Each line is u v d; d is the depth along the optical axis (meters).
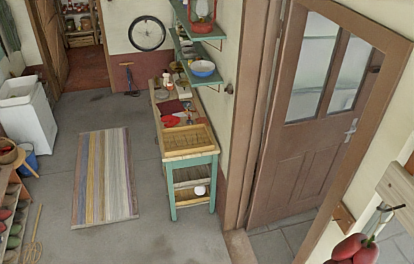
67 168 2.945
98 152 3.146
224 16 1.603
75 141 3.284
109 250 2.256
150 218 2.521
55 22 3.979
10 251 2.039
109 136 3.365
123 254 2.236
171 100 2.554
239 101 1.583
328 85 1.663
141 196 2.708
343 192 0.770
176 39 2.336
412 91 0.517
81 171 2.915
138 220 2.499
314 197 2.501
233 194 2.118
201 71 1.885
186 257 2.244
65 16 5.357
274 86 1.541
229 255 2.267
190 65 1.841
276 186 2.154
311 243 0.974
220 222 2.515
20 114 2.675
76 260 2.164
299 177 2.187
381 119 0.608
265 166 1.936
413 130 0.531
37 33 3.292
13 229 2.202
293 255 2.274
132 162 3.047
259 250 2.308
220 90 1.922
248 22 1.300
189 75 1.852
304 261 1.041
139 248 2.287
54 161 3.016
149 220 2.504
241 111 1.632
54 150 3.151
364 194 0.698
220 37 1.612
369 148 0.662
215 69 1.928
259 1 1.247
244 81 1.507
